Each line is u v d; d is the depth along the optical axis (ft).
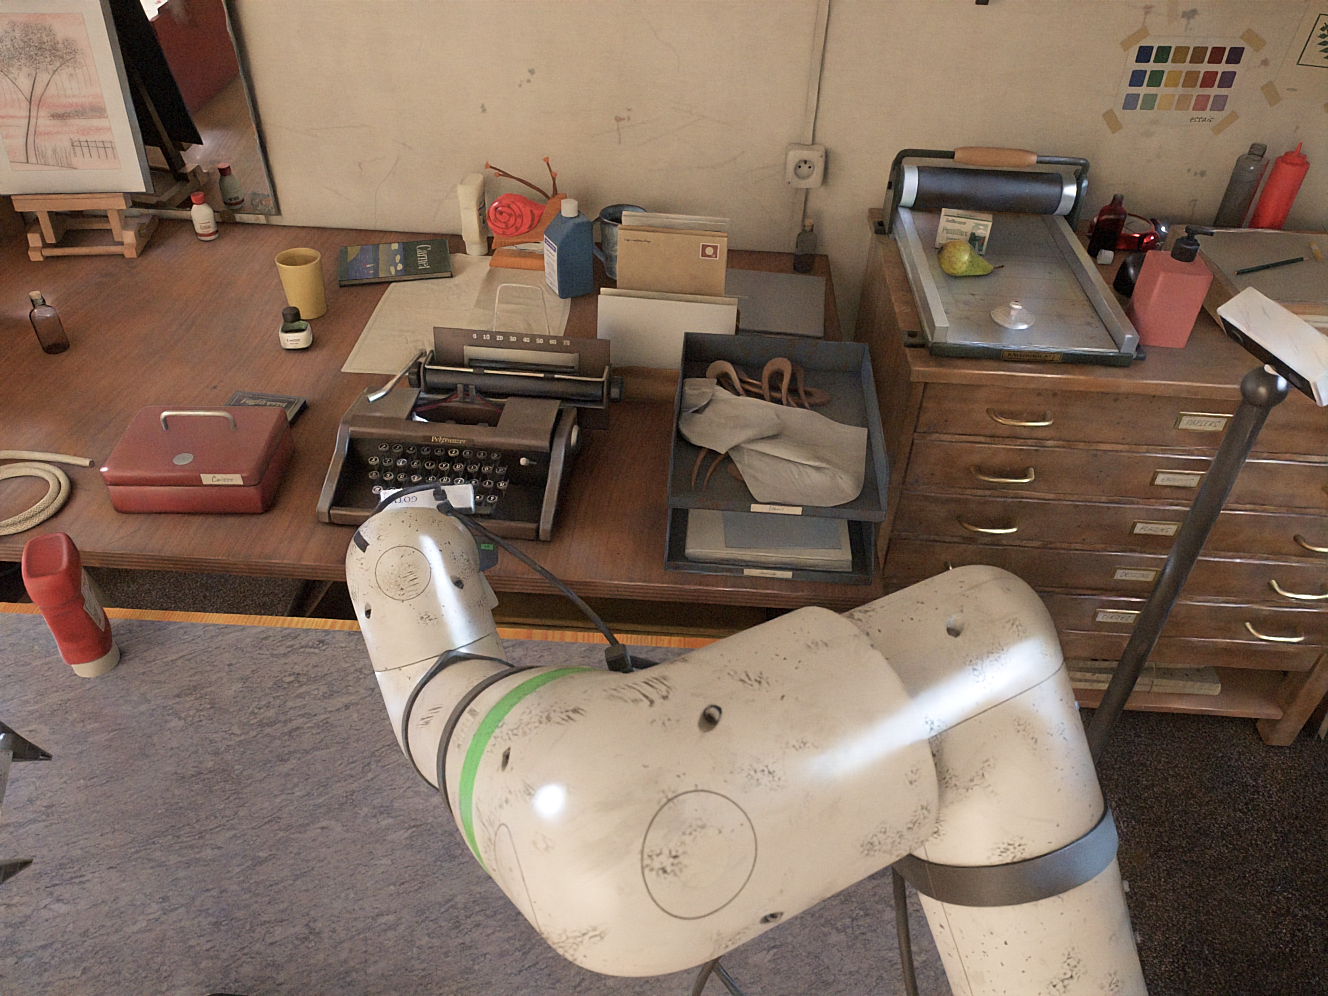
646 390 5.090
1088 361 4.890
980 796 1.529
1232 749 6.549
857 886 3.147
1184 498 5.351
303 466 4.625
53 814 3.247
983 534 5.578
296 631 3.905
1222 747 6.559
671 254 4.921
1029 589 1.644
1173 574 2.434
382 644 2.592
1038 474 5.301
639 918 1.238
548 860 1.265
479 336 4.693
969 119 6.037
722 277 4.957
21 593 5.165
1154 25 5.662
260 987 2.842
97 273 6.028
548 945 2.965
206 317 5.662
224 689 3.670
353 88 6.109
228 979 2.856
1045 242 5.810
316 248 6.393
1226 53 5.730
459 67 6.000
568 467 4.524
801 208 6.400
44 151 5.926
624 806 1.257
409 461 4.445
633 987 2.878
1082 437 5.141
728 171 6.311
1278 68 5.770
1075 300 5.253
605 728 1.342
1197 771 6.403
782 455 4.106
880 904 3.102
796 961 2.953
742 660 1.440
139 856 3.142
